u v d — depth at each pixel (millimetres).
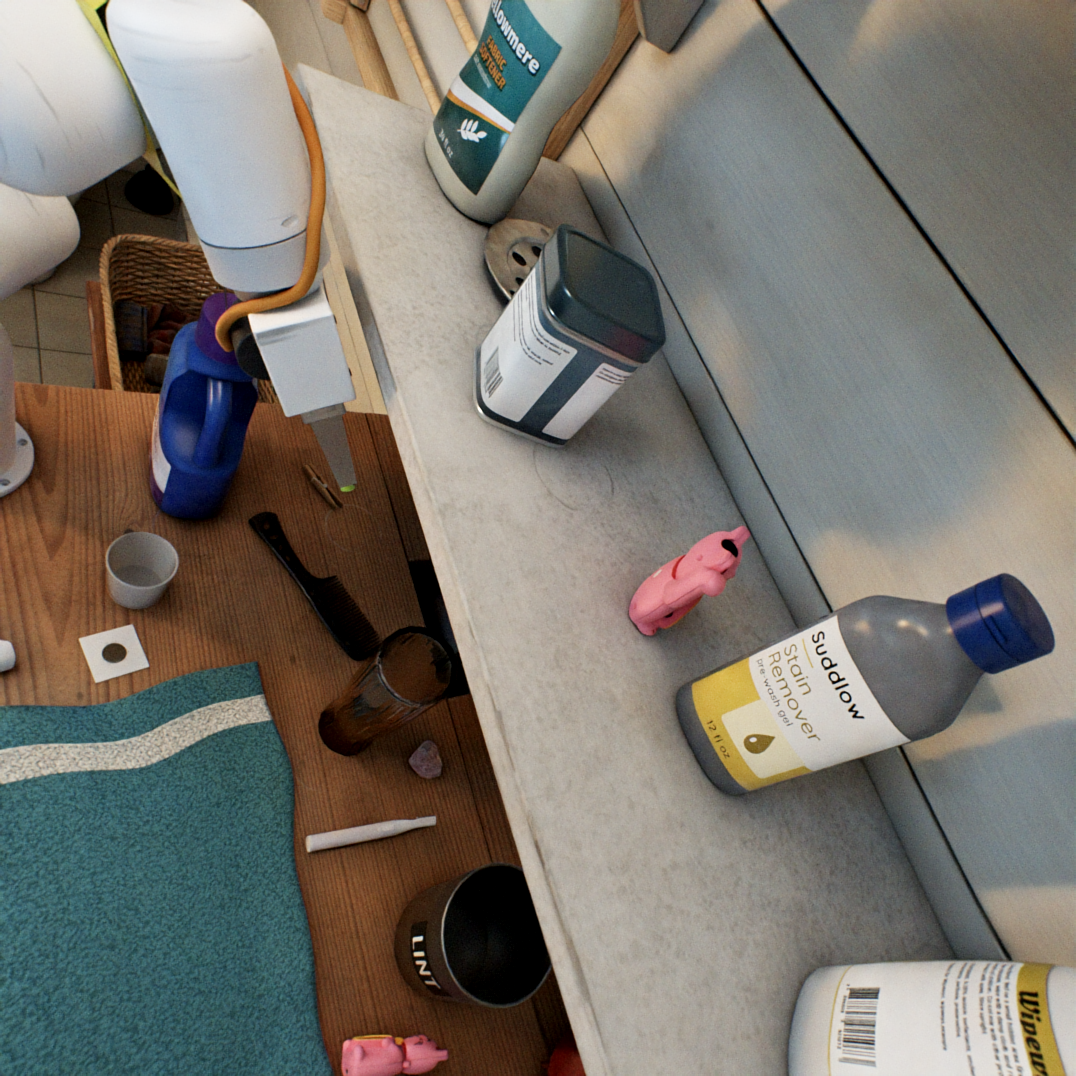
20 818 592
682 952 363
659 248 672
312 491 918
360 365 1226
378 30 1094
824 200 537
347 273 505
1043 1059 286
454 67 922
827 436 544
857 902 451
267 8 1544
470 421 474
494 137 541
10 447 695
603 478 523
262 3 1567
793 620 568
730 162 604
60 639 677
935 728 332
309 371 457
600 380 453
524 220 614
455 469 444
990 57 450
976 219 454
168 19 328
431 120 645
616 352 431
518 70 506
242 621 785
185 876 635
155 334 1380
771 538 585
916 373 489
